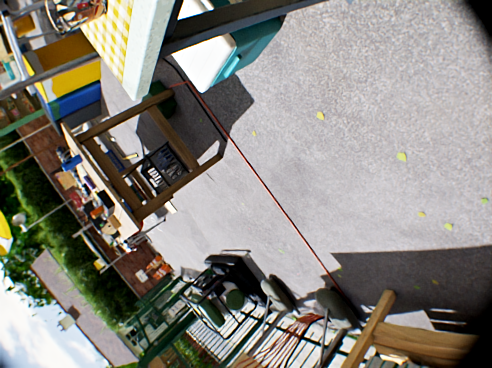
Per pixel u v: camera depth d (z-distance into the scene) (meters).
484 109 0.629
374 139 0.943
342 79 0.904
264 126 1.327
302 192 1.405
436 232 0.950
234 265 2.591
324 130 1.083
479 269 0.876
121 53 0.324
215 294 2.497
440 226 0.925
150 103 1.661
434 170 0.836
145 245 7.660
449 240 0.924
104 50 0.356
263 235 2.014
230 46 0.788
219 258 3.037
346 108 0.956
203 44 0.848
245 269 2.630
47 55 2.123
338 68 0.891
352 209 1.215
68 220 7.167
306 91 1.039
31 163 7.369
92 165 1.317
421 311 1.231
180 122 1.941
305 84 1.024
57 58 2.154
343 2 0.751
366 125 0.936
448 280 1.015
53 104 2.447
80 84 2.482
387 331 1.126
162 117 1.684
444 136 0.755
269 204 1.705
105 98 2.893
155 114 1.669
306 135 1.167
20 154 7.111
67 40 2.235
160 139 2.402
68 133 1.298
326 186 1.254
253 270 2.598
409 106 0.788
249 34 0.839
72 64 1.365
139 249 7.563
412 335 1.018
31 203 7.084
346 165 1.102
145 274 7.457
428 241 0.999
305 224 1.547
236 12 0.438
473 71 0.602
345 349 2.127
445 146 0.769
